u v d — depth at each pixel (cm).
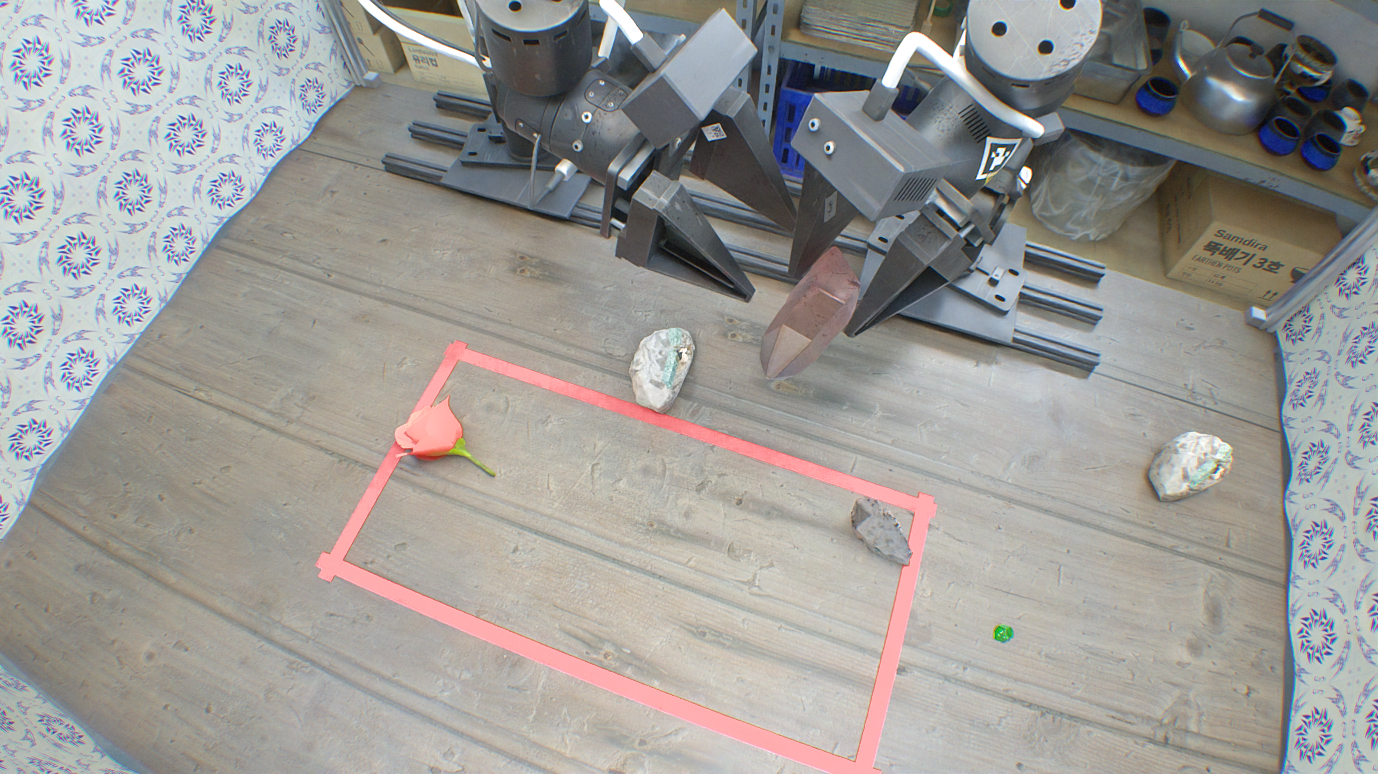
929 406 77.4
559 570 68.3
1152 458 74.4
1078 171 156.2
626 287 85.2
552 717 61.7
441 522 70.5
